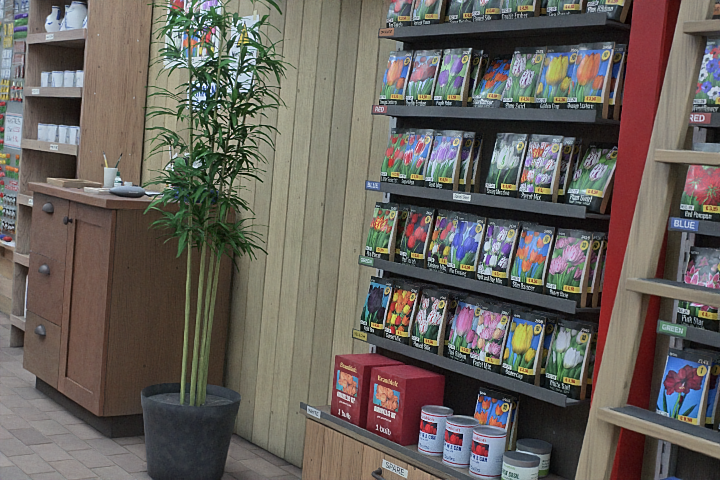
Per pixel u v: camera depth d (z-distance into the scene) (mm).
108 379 3896
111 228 3835
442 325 2988
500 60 2937
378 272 3340
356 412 3036
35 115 5342
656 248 1906
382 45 3433
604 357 1940
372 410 2986
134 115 4829
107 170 4596
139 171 4876
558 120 2600
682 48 1935
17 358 5158
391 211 3194
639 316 1900
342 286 3585
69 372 4151
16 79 6297
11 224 6307
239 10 4193
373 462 2934
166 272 3984
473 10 2880
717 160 1793
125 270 3885
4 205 6385
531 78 2753
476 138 3016
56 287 4261
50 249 4325
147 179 4844
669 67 1950
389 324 3147
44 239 4383
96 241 3960
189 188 3460
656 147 1938
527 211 2857
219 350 4161
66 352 4160
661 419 1830
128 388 3948
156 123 4781
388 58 3406
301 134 3811
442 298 3002
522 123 2880
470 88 2958
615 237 2453
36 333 4359
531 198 2681
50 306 4311
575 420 2705
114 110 4769
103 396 3895
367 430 3002
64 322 4183
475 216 2899
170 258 3987
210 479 3516
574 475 2703
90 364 3982
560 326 2678
